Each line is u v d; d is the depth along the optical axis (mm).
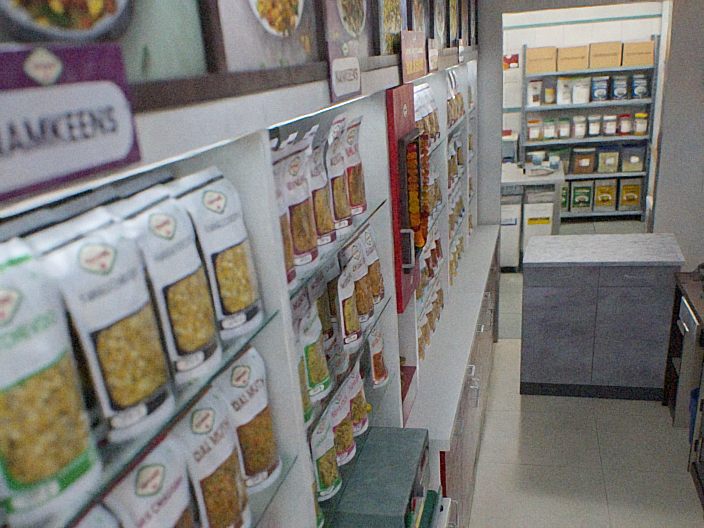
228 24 933
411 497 1672
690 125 4295
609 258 3884
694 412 3589
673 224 4557
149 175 1036
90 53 615
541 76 8058
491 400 4337
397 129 1915
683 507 3217
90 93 617
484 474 3591
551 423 4014
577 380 4210
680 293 3803
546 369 4235
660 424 3906
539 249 4181
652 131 7622
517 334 5288
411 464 1779
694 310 3284
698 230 4536
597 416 4045
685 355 3683
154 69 758
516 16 7862
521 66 8063
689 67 4166
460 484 2808
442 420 2331
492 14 4294
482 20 4320
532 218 6420
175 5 797
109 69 643
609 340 4055
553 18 7785
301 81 1174
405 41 2006
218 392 1043
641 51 7358
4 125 518
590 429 3918
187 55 828
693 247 4587
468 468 3168
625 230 7762
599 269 3922
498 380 4589
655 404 4118
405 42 2007
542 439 3861
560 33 7832
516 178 6374
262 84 1010
